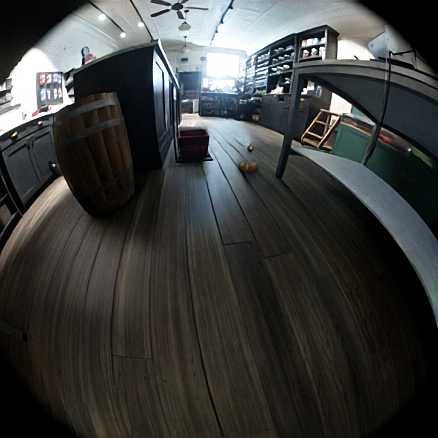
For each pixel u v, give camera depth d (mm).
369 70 131
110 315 305
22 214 555
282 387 203
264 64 2459
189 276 439
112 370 190
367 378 135
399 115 259
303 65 386
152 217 610
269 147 1582
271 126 2975
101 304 320
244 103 3640
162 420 117
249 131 2381
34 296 224
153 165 947
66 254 413
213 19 1154
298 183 933
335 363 221
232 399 188
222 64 4135
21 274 243
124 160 565
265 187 843
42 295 249
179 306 363
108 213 616
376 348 203
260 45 2352
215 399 187
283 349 282
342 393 136
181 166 1008
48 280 304
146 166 936
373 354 192
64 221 551
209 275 441
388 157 781
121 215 609
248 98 4210
